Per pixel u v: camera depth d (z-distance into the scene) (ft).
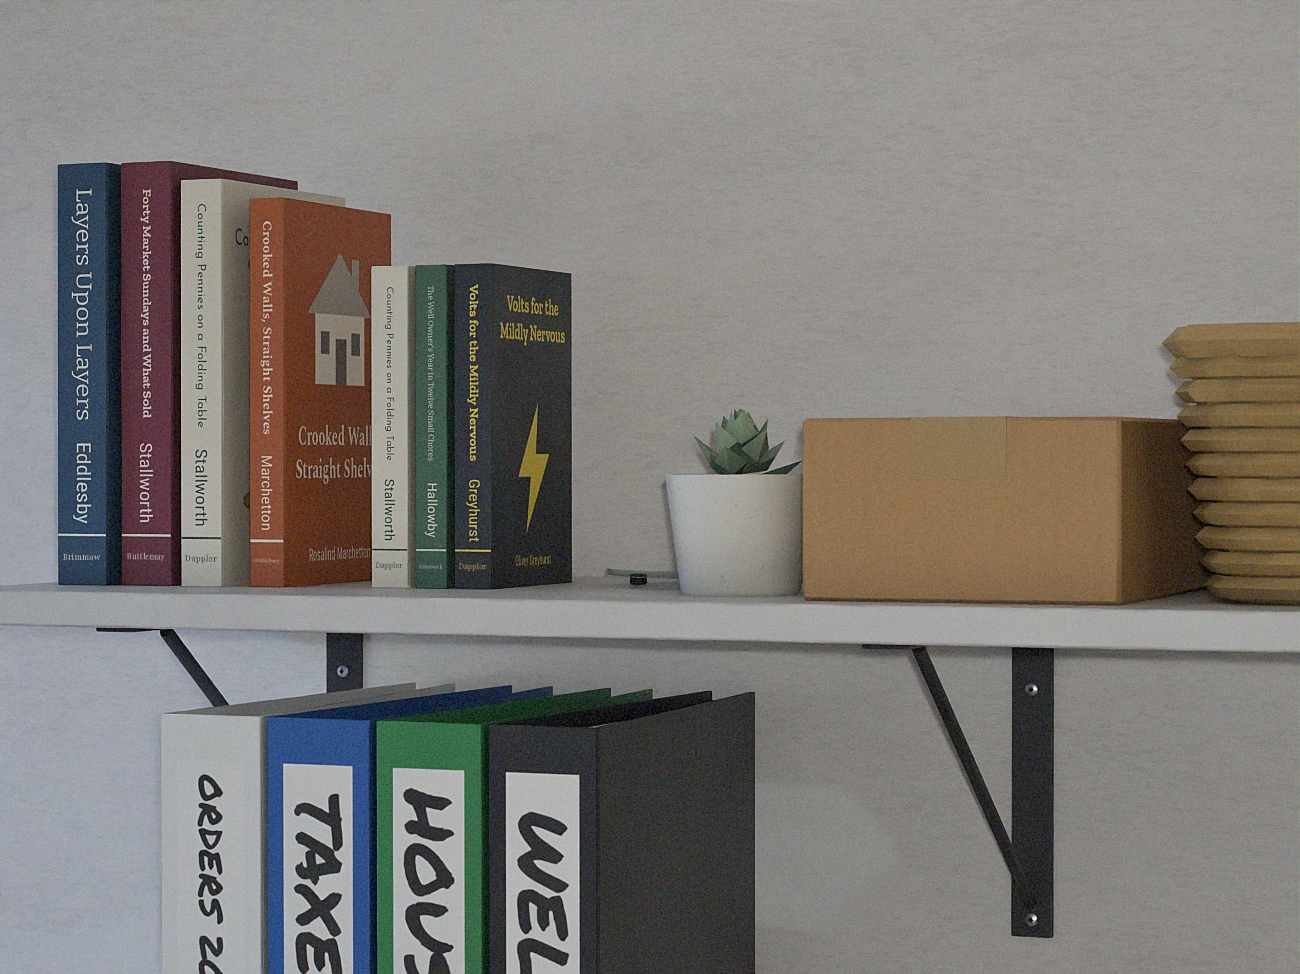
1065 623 5.077
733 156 6.329
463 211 6.546
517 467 5.914
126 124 6.837
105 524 6.011
